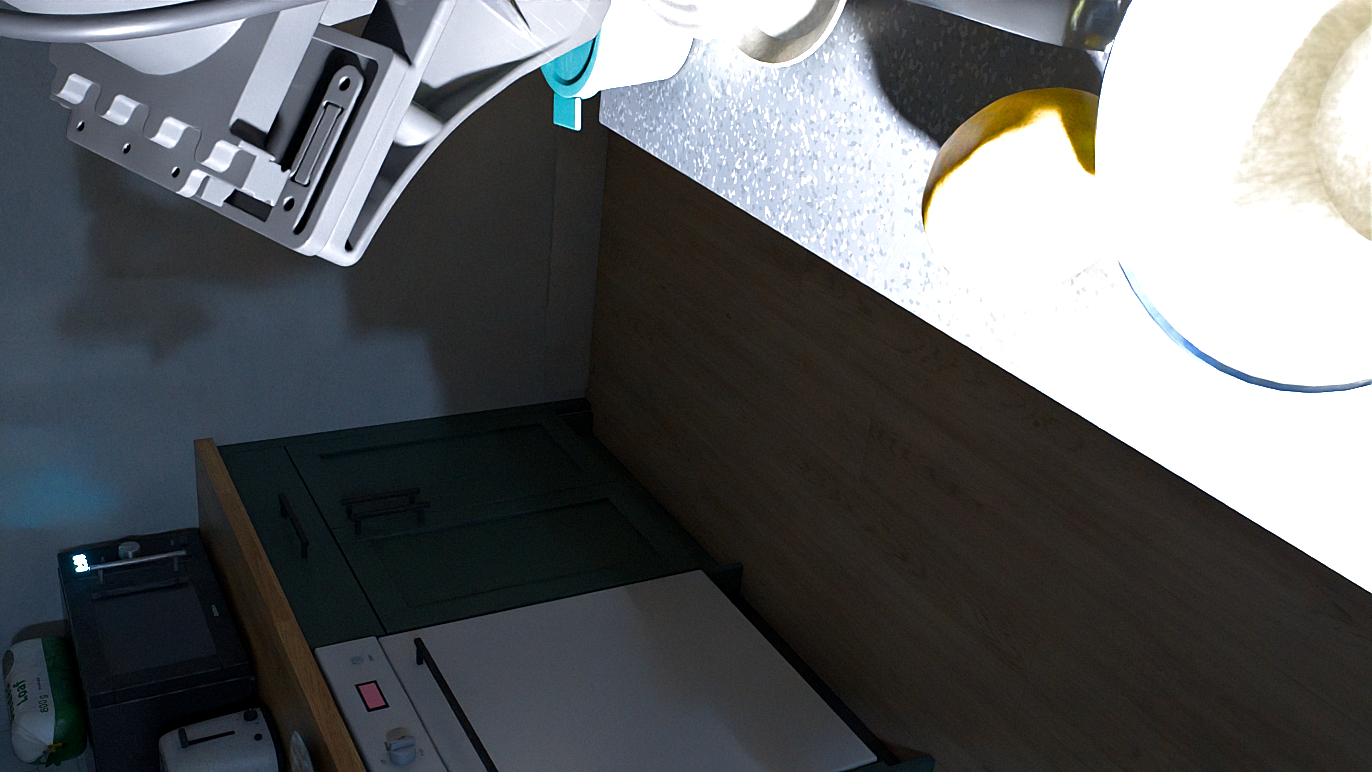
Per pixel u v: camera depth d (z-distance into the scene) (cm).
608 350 308.3
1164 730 174.3
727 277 257.0
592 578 252.1
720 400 265.5
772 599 257.8
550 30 35.7
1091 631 183.6
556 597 245.4
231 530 250.9
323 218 29.4
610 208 297.8
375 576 244.8
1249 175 43.3
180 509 284.3
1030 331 56.9
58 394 260.8
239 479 270.5
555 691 220.3
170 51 29.1
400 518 263.9
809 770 209.6
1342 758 151.4
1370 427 43.7
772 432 249.9
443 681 212.6
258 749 229.0
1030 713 196.8
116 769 239.5
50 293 251.7
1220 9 41.1
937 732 217.2
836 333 227.6
